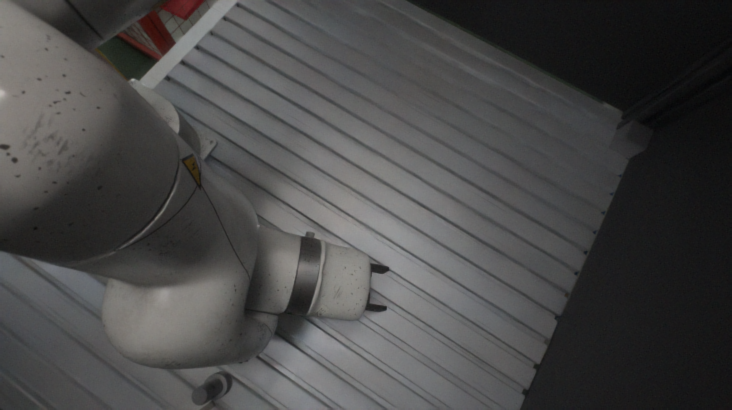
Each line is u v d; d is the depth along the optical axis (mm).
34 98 96
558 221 521
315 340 460
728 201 336
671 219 393
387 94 571
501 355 465
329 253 337
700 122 444
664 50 469
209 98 555
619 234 466
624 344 353
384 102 566
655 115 520
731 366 252
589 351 393
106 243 132
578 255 508
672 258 359
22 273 468
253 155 535
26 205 100
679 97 470
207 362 217
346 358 456
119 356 445
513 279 494
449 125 570
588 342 403
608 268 447
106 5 155
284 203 519
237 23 599
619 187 535
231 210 203
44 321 453
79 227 117
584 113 584
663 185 440
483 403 448
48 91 99
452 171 539
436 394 448
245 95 559
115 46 1509
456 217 516
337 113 557
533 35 554
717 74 423
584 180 542
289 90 565
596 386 355
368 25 608
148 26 1178
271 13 606
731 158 363
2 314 453
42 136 97
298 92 565
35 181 98
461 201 525
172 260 168
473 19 590
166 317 185
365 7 619
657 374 301
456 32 612
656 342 320
